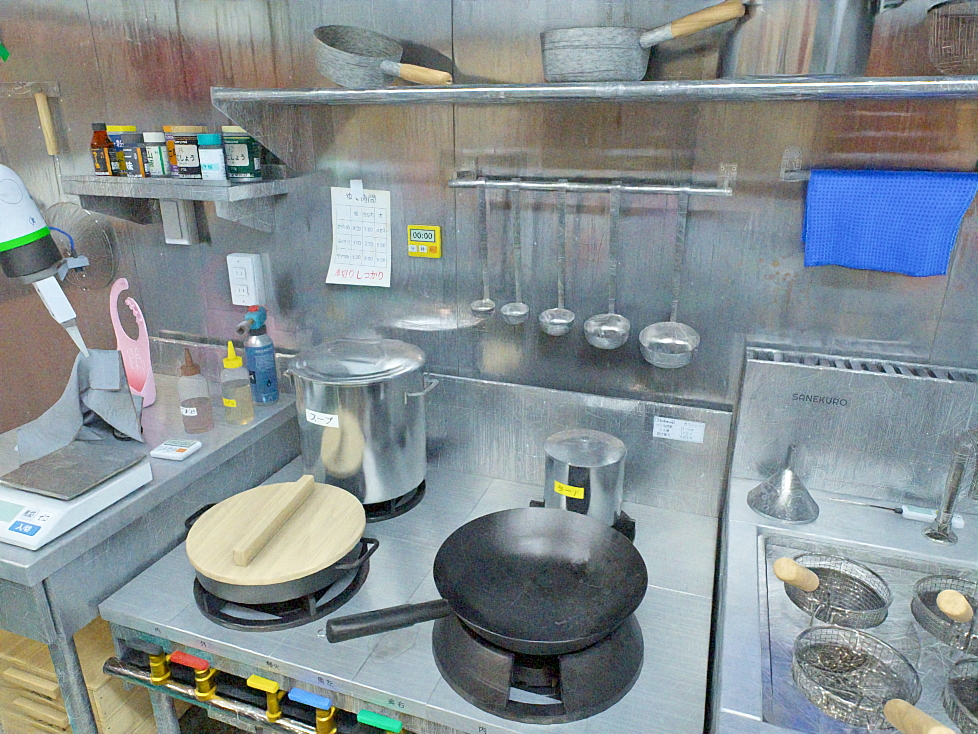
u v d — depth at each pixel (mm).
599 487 1256
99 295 1856
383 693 984
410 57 1348
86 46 1602
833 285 1222
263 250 1622
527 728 924
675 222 1279
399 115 1395
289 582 1085
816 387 1190
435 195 1426
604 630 997
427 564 1266
